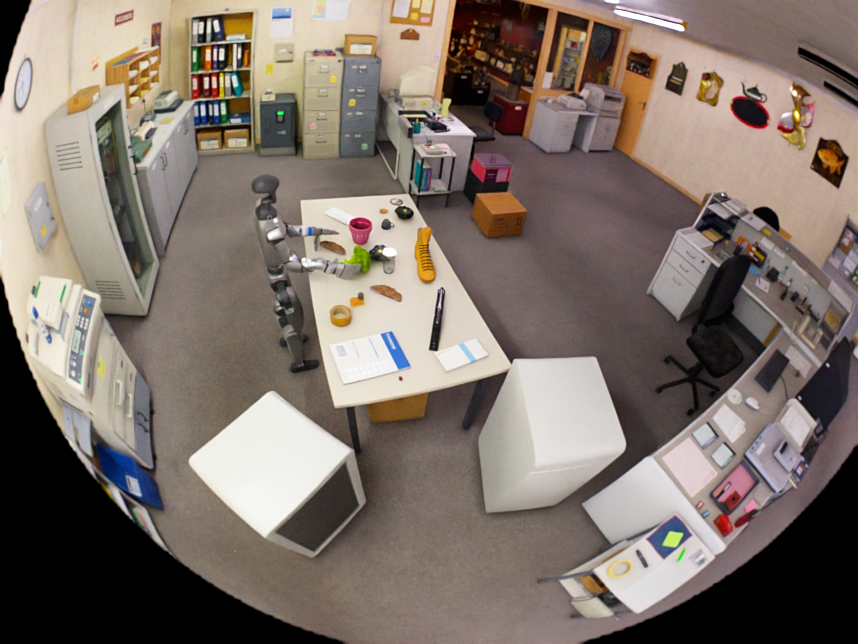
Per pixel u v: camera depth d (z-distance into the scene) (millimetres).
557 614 713
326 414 1868
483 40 12000
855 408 1312
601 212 4732
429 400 2115
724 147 5037
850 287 2494
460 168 4488
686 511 867
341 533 1186
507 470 1309
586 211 4691
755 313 2676
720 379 2353
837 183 3106
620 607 630
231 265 2779
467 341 1683
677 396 2234
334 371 1417
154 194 2412
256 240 3142
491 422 1686
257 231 1643
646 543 763
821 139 3335
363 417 1912
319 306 1729
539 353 2589
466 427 1929
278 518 675
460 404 2122
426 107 4903
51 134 1100
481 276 3298
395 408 1862
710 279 2900
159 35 3251
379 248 2146
